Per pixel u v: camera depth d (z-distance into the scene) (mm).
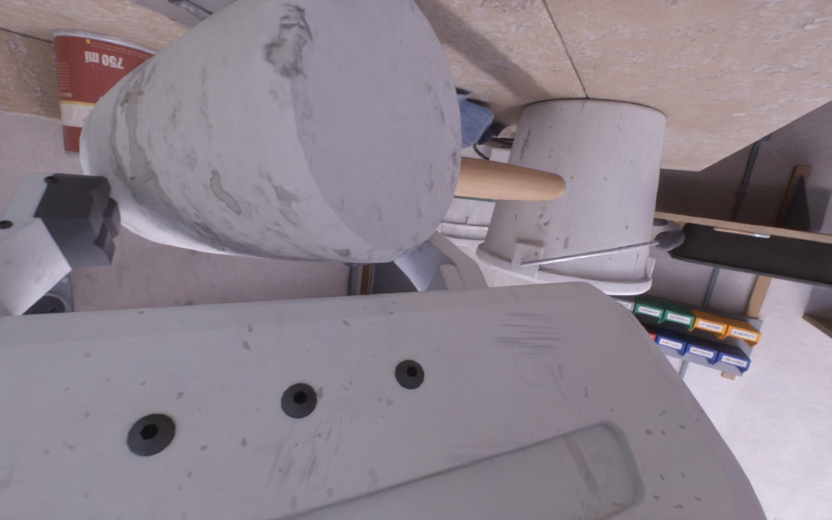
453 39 247
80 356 55
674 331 1612
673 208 1593
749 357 1527
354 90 62
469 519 61
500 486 66
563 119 359
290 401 60
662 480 73
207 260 622
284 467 55
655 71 256
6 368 51
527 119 398
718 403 1608
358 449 60
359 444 60
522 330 88
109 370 55
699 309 1568
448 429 67
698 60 227
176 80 65
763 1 155
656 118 352
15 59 359
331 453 58
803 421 1463
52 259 83
